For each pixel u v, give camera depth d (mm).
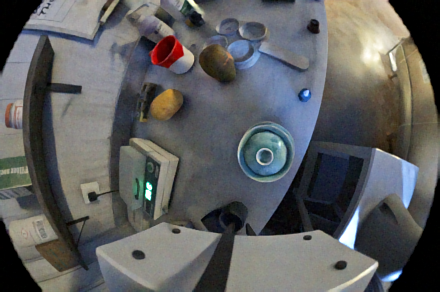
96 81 277
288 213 1033
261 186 279
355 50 541
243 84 280
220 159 318
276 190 265
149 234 61
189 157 356
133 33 295
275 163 187
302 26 191
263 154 190
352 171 740
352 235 169
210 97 318
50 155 184
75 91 219
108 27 203
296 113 237
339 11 445
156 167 311
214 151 323
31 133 65
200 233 77
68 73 172
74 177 289
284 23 211
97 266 250
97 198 378
